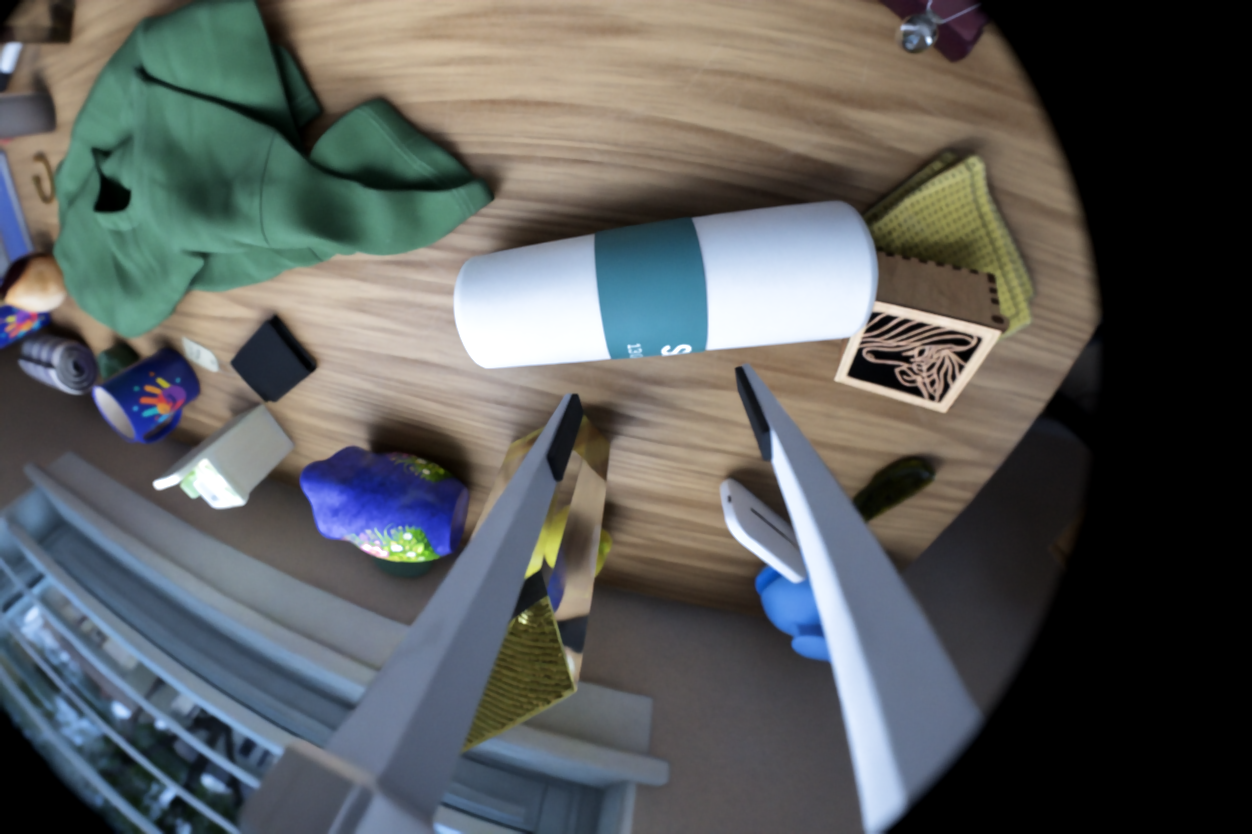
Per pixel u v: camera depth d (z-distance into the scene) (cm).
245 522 49.9
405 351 33.9
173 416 48.8
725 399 27.5
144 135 23.7
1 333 47.2
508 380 32.2
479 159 24.4
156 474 54.9
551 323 20.7
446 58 21.7
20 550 45.6
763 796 25.6
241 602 39.2
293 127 25.5
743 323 17.7
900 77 15.1
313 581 43.9
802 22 15.6
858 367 19.2
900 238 17.5
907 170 17.1
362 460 36.0
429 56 21.9
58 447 56.5
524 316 21.0
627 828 24.8
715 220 18.3
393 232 25.1
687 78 18.8
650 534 36.4
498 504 7.7
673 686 35.3
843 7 14.5
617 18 18.3
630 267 18.8
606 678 36.3
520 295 20.9
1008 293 16.4
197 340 42.6
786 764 27.7
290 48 23.6
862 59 15.4
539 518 8.2
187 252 28.5
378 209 24.2
